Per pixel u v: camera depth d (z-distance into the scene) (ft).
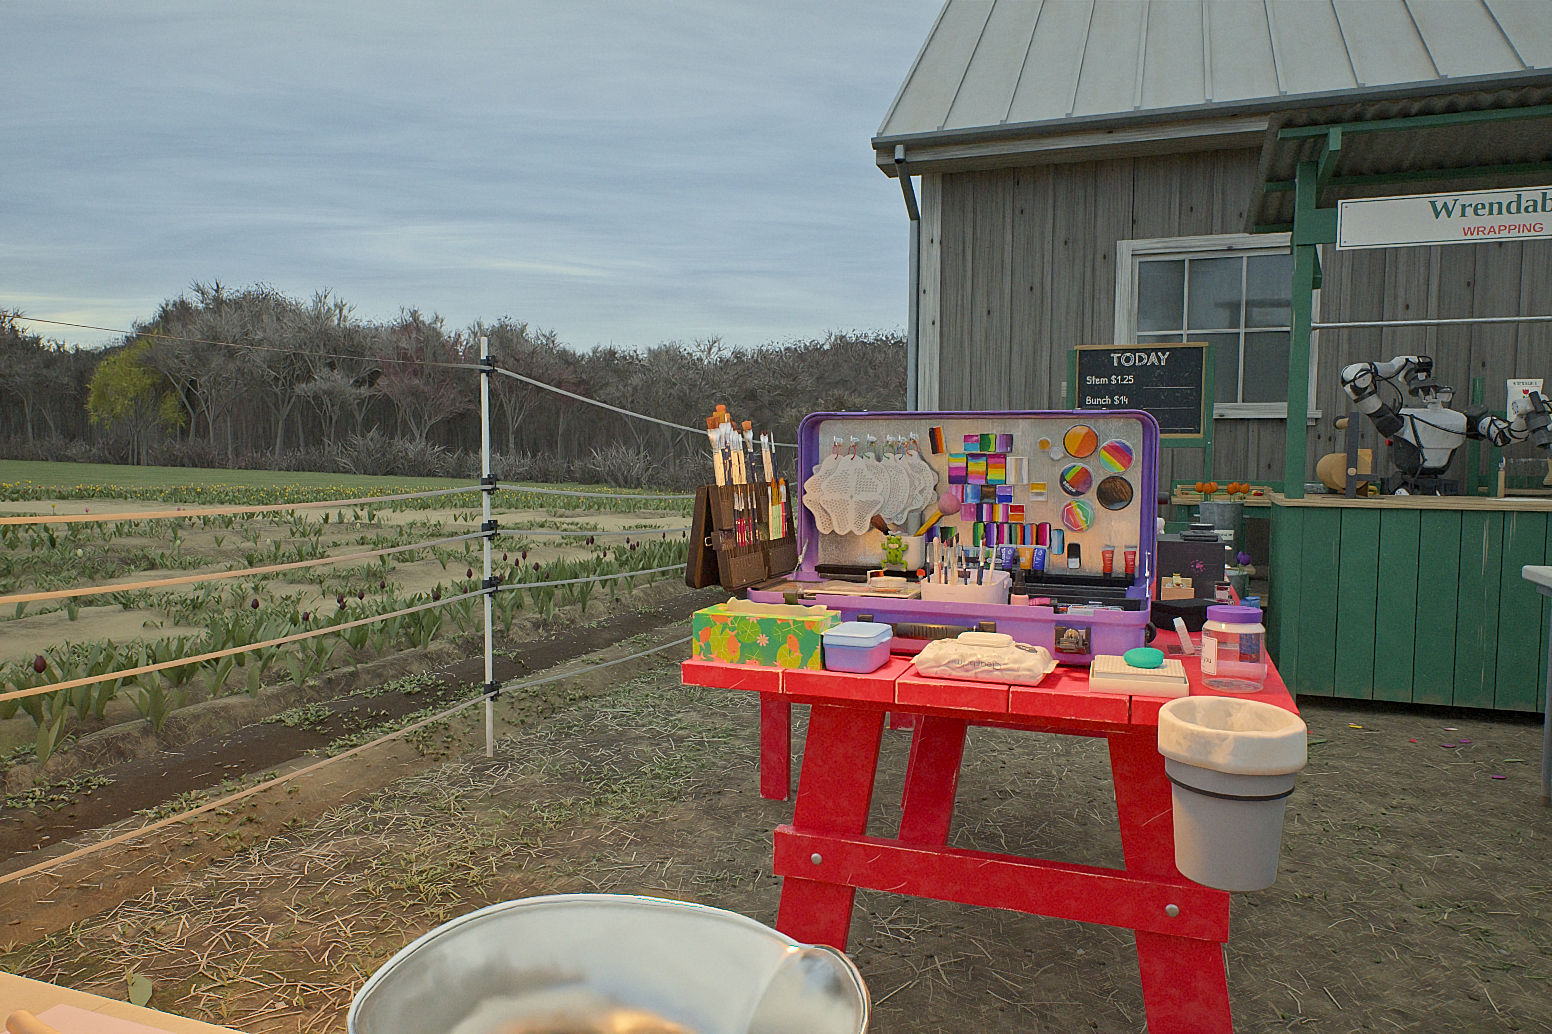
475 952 0.920
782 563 6.949
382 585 20.048
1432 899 8.487
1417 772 11.846
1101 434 6.688
